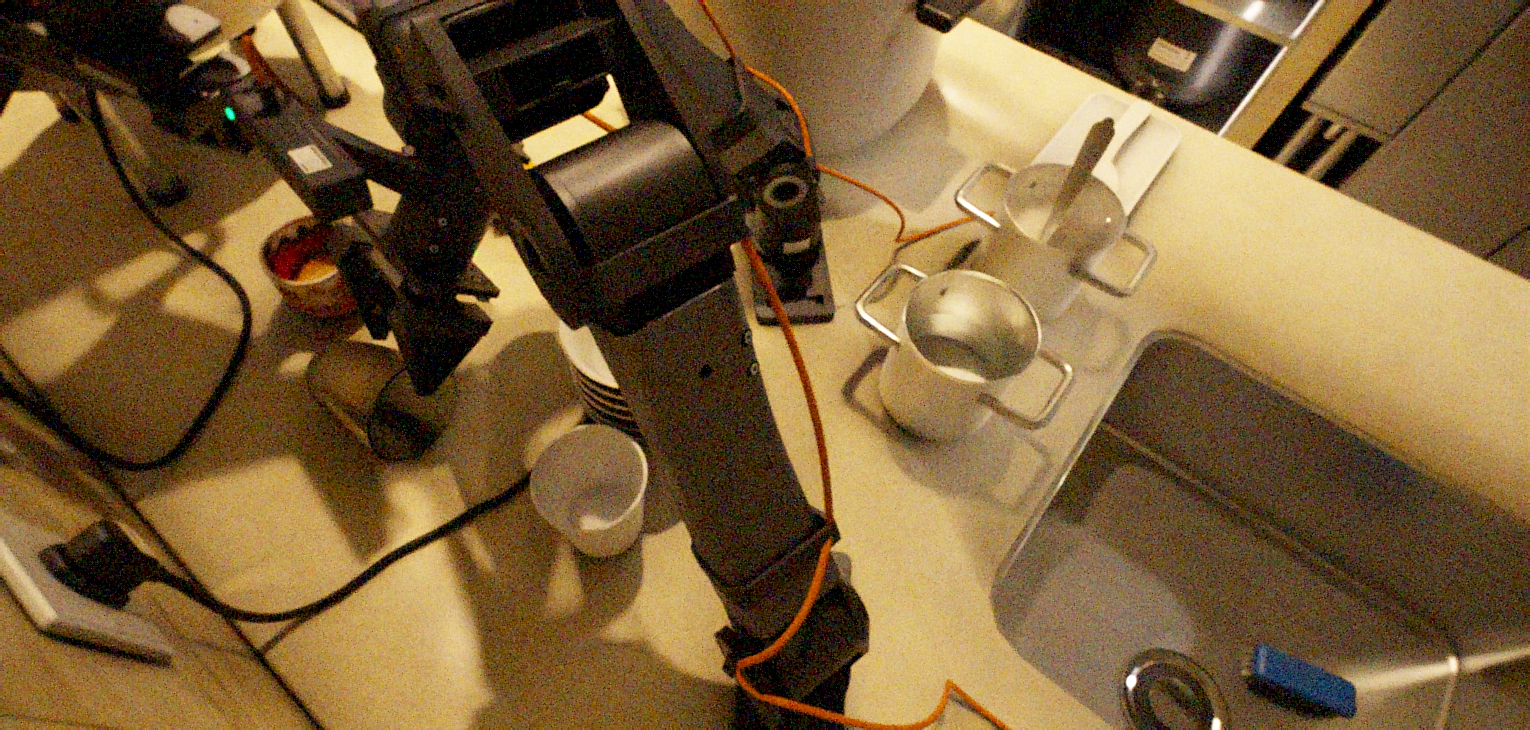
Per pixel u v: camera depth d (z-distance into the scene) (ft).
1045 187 2.205
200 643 1.502
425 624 1.749
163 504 1.880
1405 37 4.582
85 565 1.165
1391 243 2.499
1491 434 2.120
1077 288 2.142
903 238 2.389
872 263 2.376
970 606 1.814
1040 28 6.941
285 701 1.621
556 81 0.933
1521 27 4.218
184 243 2.274
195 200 2.420
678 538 1.879
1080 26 6.979
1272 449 2.388
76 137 2.553
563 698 1.675
